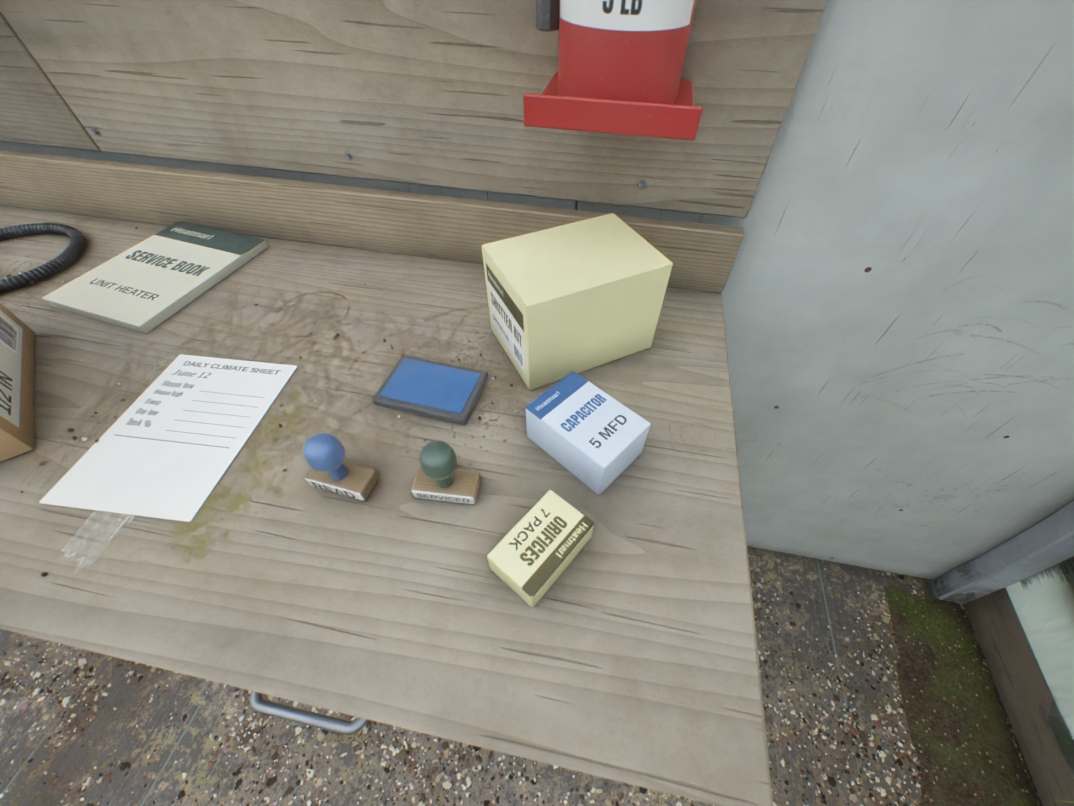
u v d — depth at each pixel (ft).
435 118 1.755
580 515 1.210
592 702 1.018
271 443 1.466
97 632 1.096
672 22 1.112
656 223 1.858
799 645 3.695
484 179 1.907
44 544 1.236
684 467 1.430
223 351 1.744
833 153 1.647
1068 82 1.384
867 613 3.866
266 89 1.792
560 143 1.739
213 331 1.819
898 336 2.186
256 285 2.027
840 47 1.421
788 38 1.380
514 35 1.504
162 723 3.295
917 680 3.531
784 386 2.581
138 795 3.036
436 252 2.159
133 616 1.120
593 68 1.183
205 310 1.906
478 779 3.111
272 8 1.576
